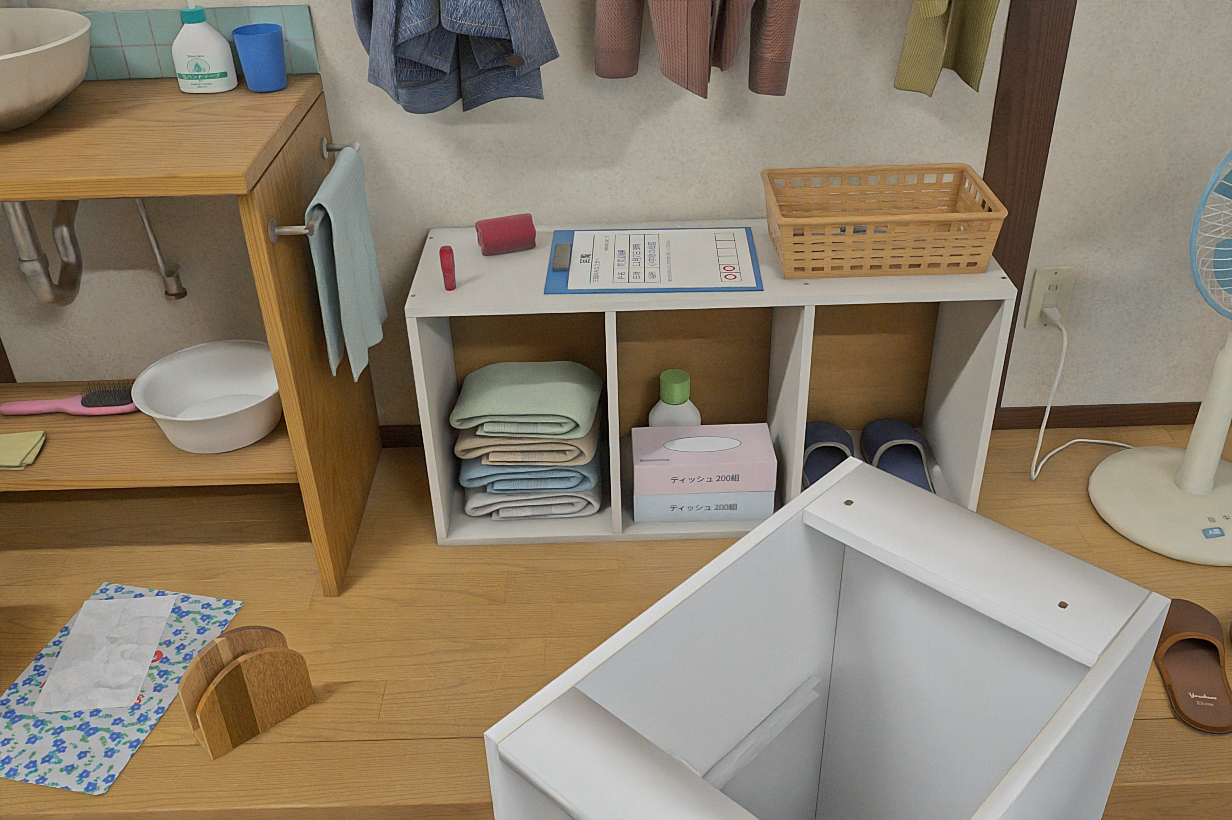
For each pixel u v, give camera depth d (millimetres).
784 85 1596
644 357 1972
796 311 1674
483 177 1806
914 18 1633
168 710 1543
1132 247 1883
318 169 1681
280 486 1986
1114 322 1960
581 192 1822
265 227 1415
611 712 875
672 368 1984
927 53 1632
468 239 1797
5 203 1586
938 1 1526
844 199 1762
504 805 812
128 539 1870
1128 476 1870
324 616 1695
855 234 1594
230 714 1454
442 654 1620
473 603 1710
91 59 1688
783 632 1056
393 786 1423
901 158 1796
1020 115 1754
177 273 1862
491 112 1749
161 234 1854
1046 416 1879
